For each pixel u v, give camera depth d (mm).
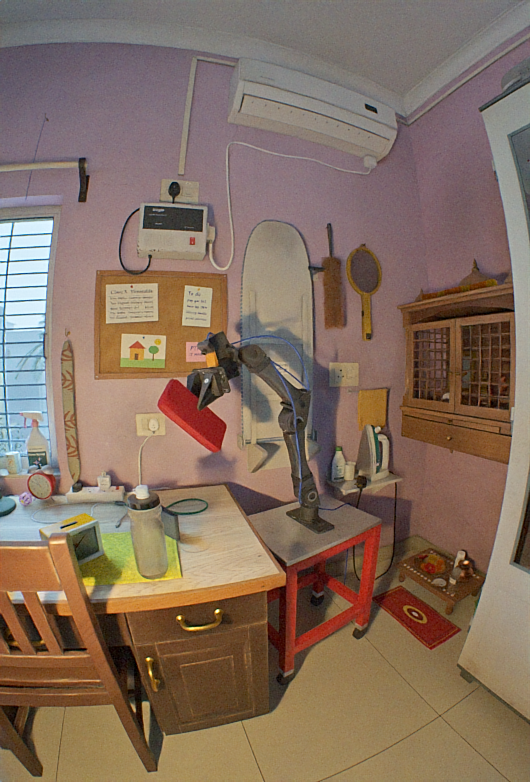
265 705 694
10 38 728
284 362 1305
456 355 1143
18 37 743
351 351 1477
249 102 1080
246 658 667
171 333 1179
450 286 1493
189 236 1092
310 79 1099
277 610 1289
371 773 494
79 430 1086
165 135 1104
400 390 1601
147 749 494
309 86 1099
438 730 592
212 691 633
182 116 1118
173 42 1034
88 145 996
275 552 865
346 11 899
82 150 990
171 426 1211
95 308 1066
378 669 900
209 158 1181
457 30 875
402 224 1560
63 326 1042
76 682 470
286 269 1284
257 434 1283
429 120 1401
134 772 476
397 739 595
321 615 1243
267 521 1064
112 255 1086
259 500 1360
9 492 987
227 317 1263
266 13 937
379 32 1001
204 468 1267
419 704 711
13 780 322
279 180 1299
